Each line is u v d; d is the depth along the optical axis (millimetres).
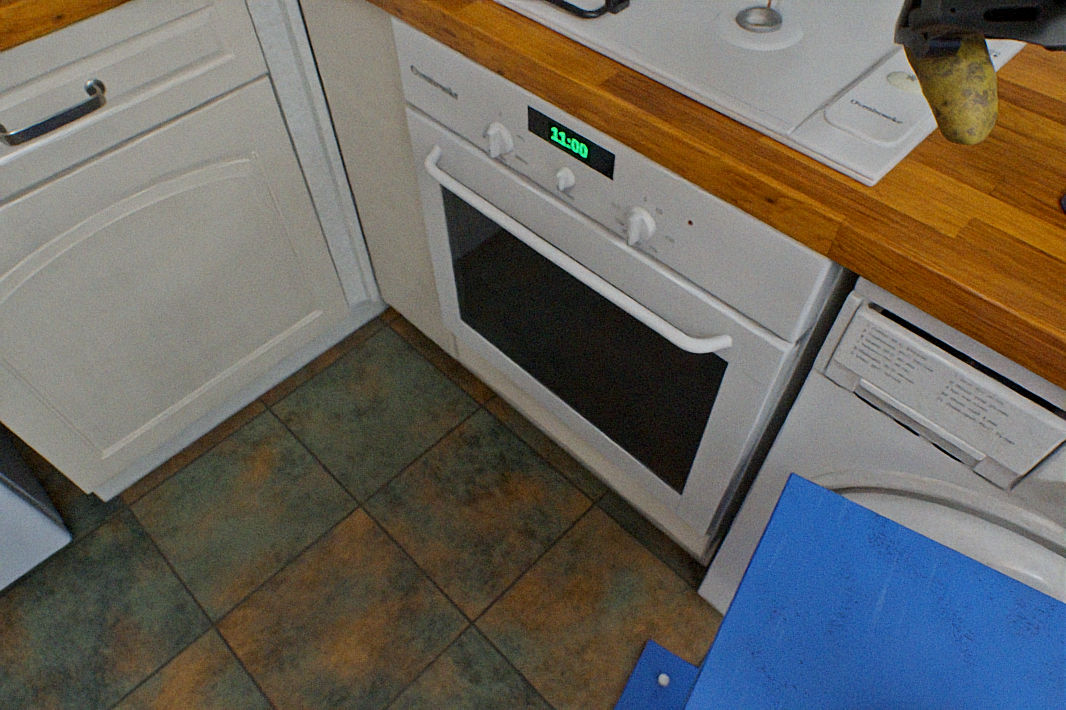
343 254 1419
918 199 577
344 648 1260
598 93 674
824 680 489
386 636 1270
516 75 743
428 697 1210
